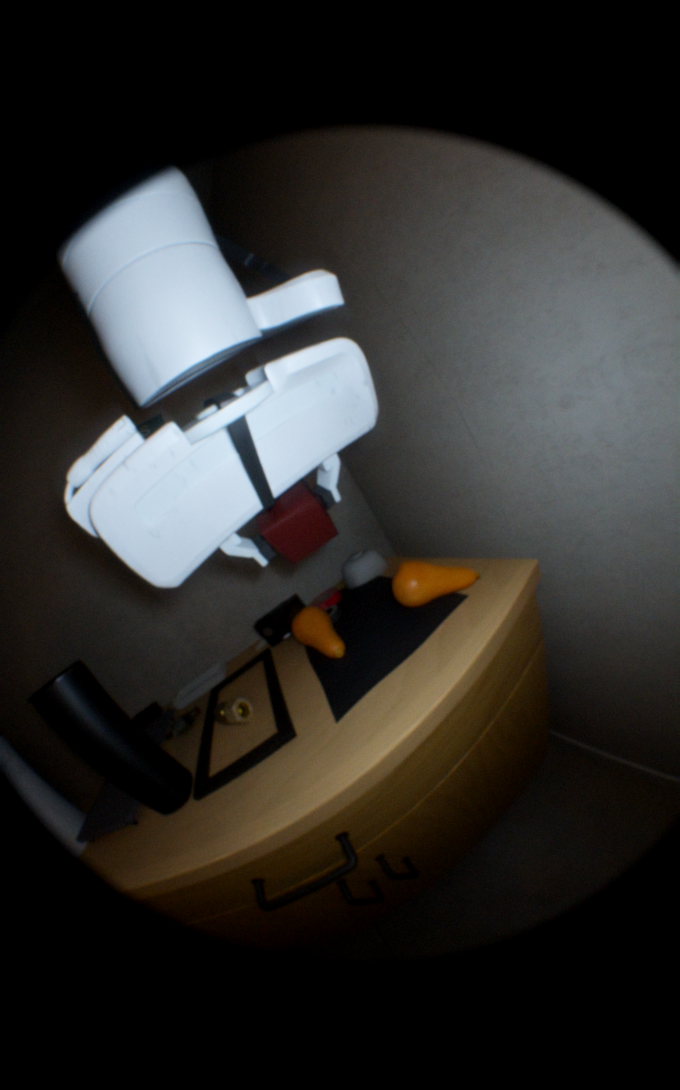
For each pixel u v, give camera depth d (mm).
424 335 255
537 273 102
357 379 129
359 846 137
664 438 103
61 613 277
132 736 128
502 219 73
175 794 121
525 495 292
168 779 128
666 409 87
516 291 133
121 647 358
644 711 196
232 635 496
